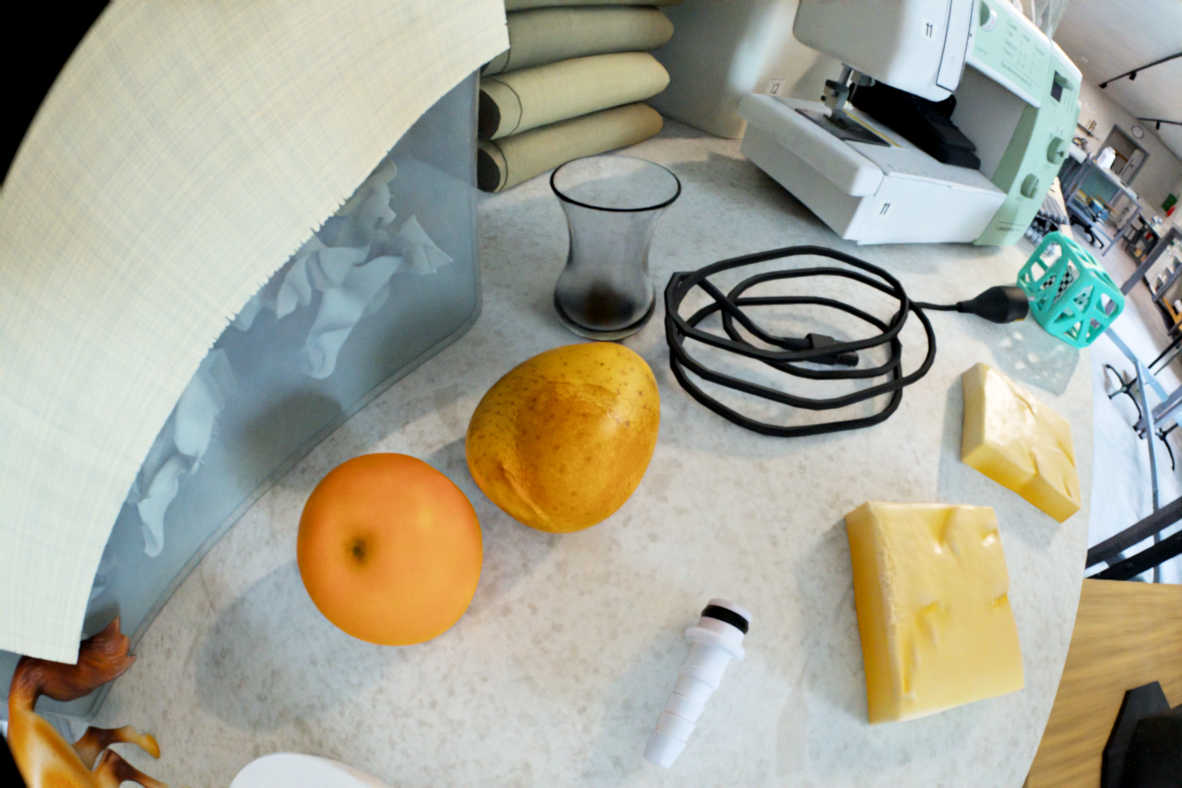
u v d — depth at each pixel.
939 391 0.285
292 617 0.142
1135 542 0.764
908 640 0.171
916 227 0.350
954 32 0.182
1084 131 5.368
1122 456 1.565
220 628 0.126
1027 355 0.347
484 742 0.141
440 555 0.124
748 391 0.222
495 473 0.154
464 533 0.136
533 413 0.147
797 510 0.218
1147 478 1.555
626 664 0.168
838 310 0.305
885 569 0.185
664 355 0.250
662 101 0.441
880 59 0.205
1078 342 0.382
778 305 0.293
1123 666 0.308
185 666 0.108
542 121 0.277
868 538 0.198
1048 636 0.206
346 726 0.128
